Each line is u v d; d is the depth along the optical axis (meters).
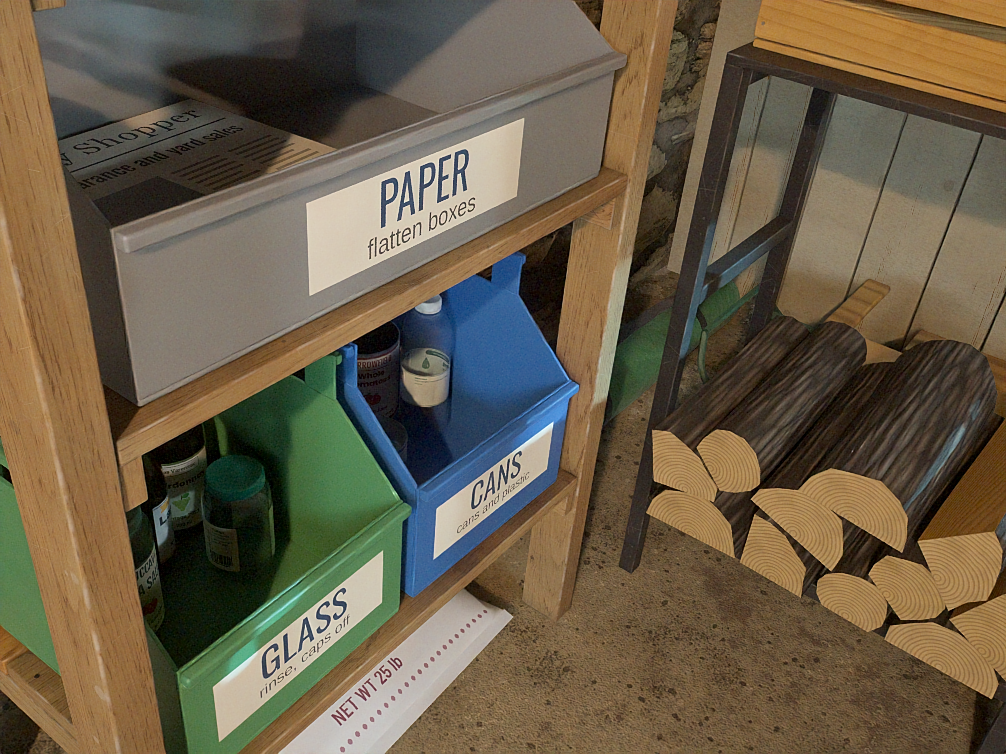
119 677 0.713
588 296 1.154
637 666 1.395
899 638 1.250
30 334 0.540
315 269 0.733
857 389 1.479
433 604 1.089
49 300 0.540
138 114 0.965
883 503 1.185
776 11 1.087
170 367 0.657
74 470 0.602
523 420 1.110
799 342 1.564
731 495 1.360
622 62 0.954
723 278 1.323
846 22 1.048
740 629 1.468
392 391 1.316
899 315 2.061
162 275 0.621
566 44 0.990
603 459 1.767
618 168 1.056
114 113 0.944
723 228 2.223
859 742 1.326
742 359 1.490
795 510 1.269
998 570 1.127
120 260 0.591
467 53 1.068
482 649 1.345
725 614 1.490
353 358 0.977
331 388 0.970
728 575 1.557
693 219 1.210
